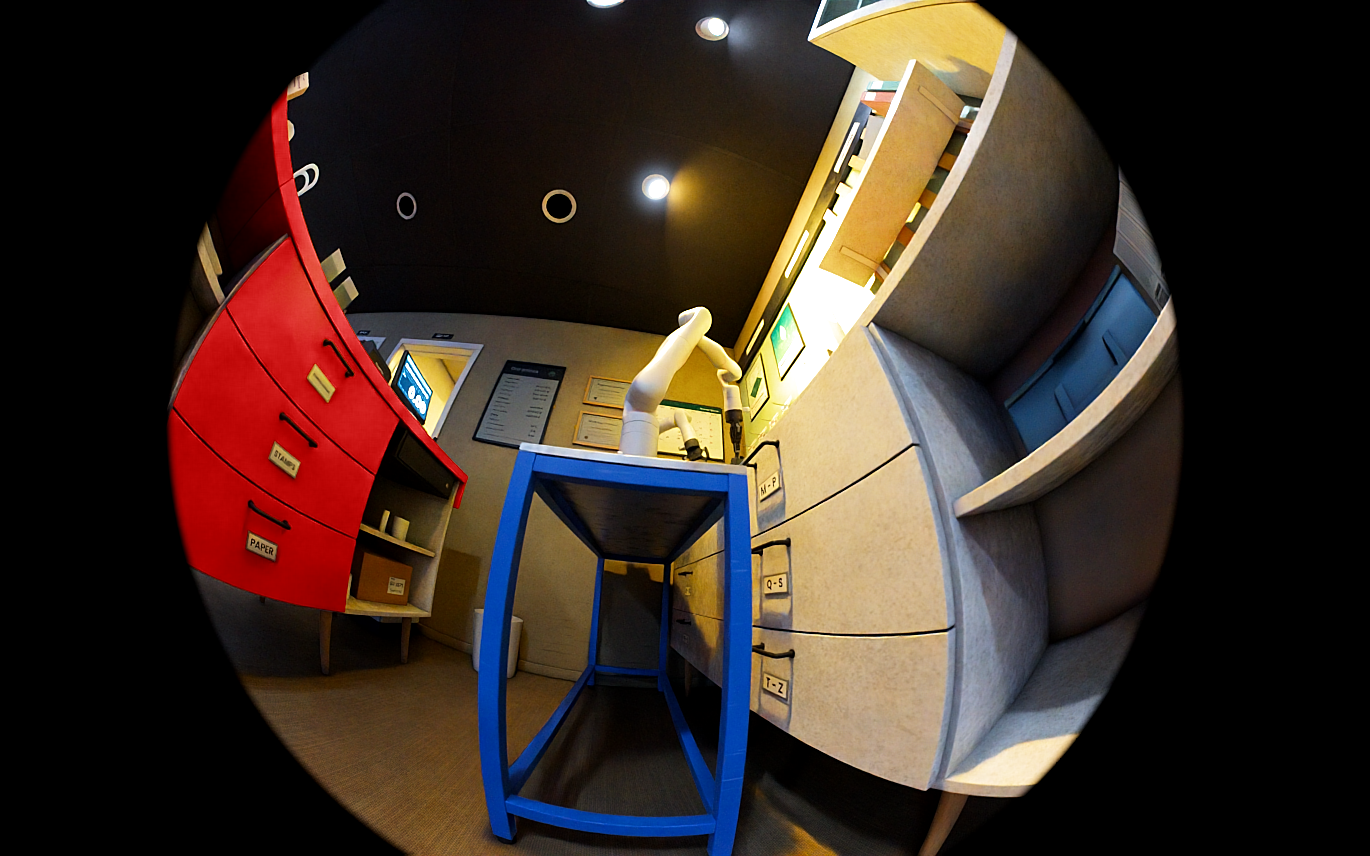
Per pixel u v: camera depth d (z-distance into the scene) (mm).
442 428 1605
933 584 182
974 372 402
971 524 200
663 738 579
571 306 2224
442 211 1358
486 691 225
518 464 419
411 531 870
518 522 372
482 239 1632
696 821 140
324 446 335
